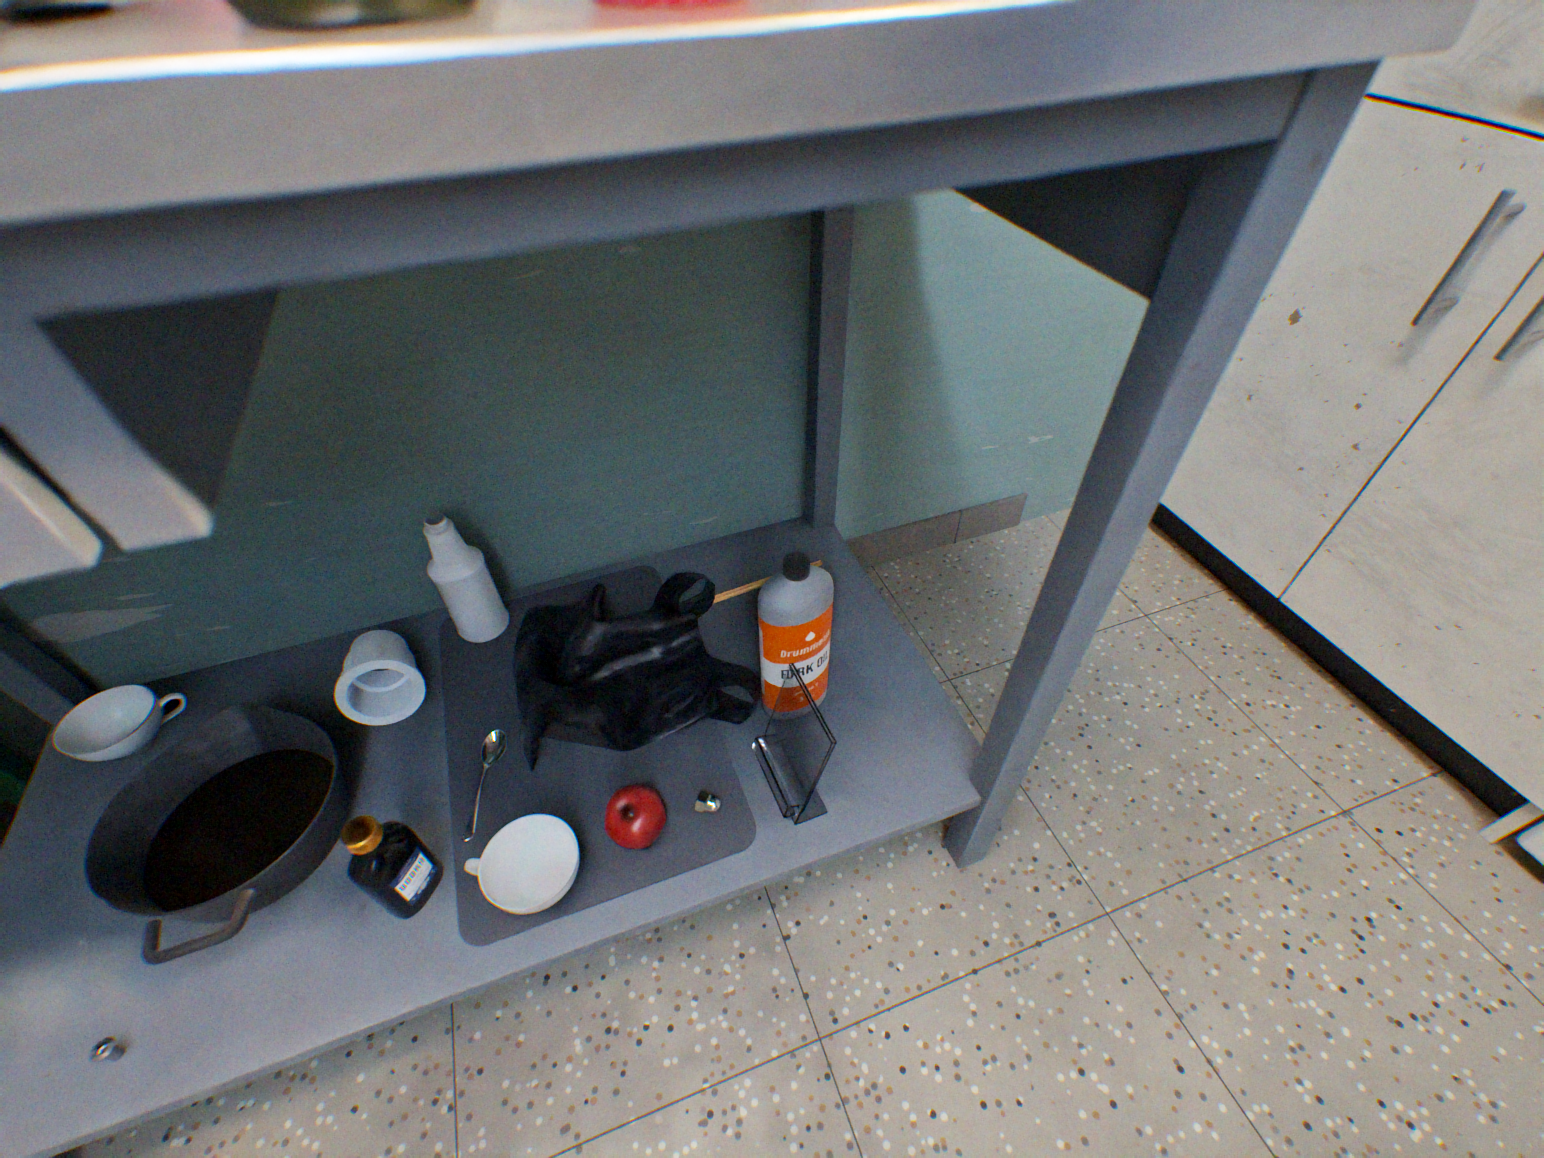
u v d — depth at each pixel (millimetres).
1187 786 998
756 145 245
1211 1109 742
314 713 892
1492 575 837
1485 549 836
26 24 224
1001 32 228
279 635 982
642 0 221
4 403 229
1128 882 906
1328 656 1122
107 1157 732
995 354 1084
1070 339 1116
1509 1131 726
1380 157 833
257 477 823
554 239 243
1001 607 1243
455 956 688
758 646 956
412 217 225
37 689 847
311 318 731
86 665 914
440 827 782
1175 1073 763
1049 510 1410
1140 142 296
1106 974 831
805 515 1140
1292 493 1035
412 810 797
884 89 227
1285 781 1000
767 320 912
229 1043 642
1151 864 921
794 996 821
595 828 775
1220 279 364
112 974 685
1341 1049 778
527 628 969
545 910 715
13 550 249
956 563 1323
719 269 845
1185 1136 727
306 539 898
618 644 901
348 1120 748
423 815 792
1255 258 361
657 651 941
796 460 1092
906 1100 750
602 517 1038
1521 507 795
